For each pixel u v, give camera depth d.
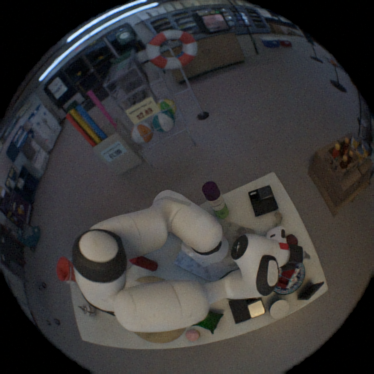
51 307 1.905
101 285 0.272
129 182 2.457
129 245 0.406
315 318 0.930
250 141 2.066
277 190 0.896
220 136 2.270
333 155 1.047
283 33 4.319
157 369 1.117
